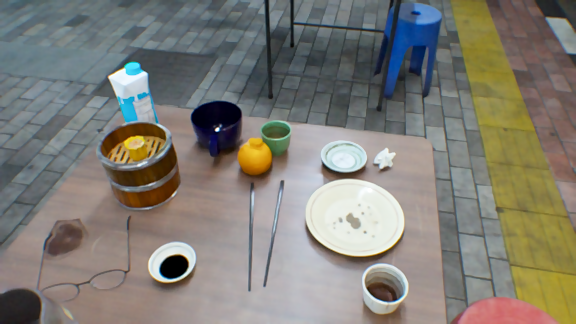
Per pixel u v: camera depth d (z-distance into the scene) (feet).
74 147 6.724
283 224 2.464
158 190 2.481
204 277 2.196
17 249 2.317
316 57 8.991
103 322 2.009
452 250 5.298
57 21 10.242
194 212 2.527
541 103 7.751
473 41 9.602
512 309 3.118
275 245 2.352
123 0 11.262
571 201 5.934
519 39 9.707
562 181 6.235
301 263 2.265
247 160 2.633
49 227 2.433
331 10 10.864
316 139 3.054
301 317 2.036
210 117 3.024
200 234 2.405
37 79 8.239
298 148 2.977
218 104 2.986
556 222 5.653
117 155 2.498
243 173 2.783
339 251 2.248
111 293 2.123
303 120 7.300
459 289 4.882
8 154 6.586
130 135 2.601
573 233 5.516
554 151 6.742
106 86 8.087
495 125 7.255
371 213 2.515
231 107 2.973
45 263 2.251
